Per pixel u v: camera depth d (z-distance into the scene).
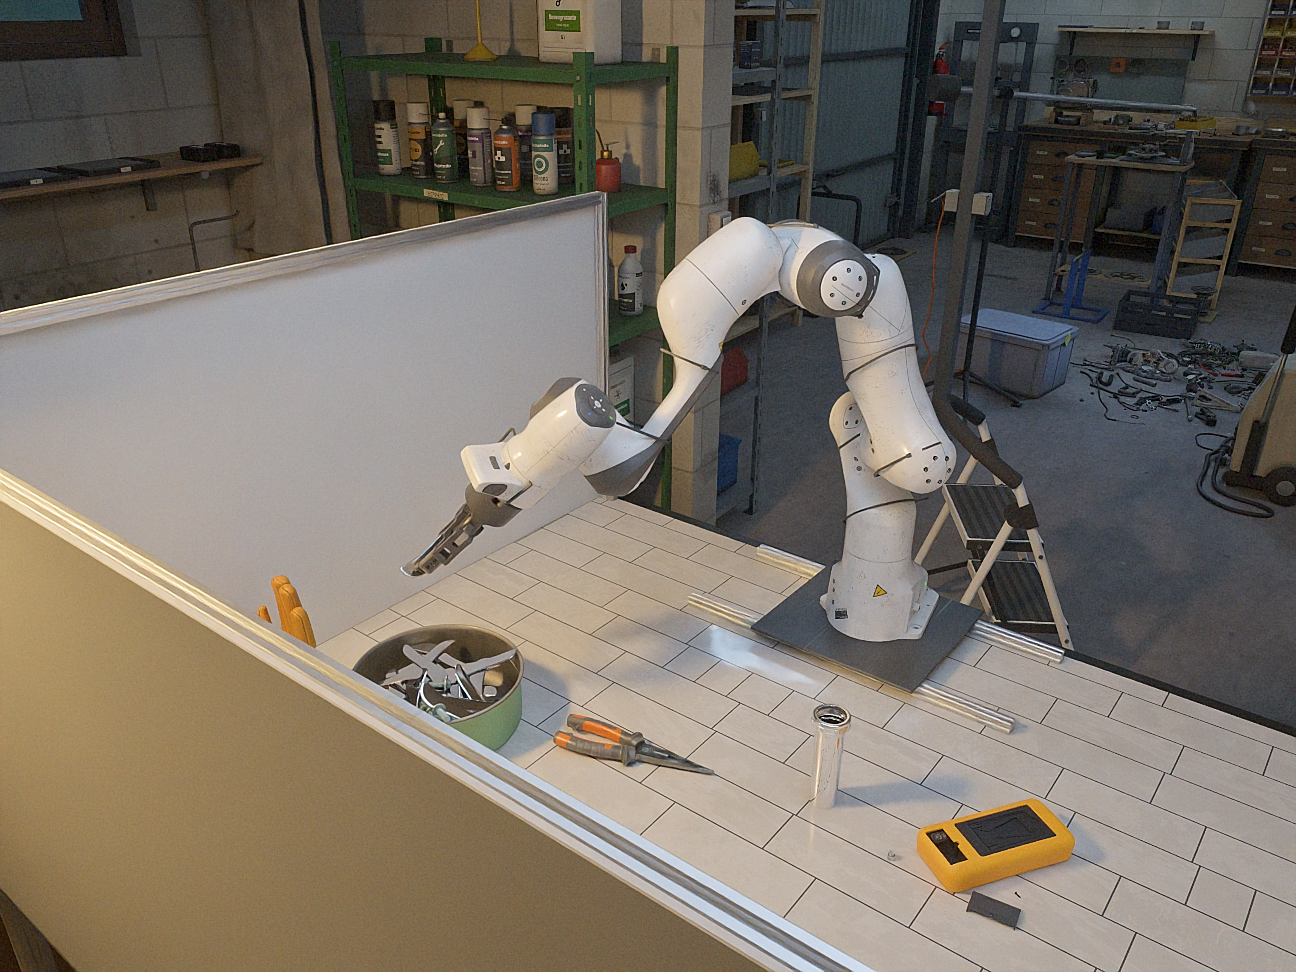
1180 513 3.835
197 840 0.760
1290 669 2.947
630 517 2.168
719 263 1.369
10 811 1.093
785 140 6.414
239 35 2.952
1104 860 1.314
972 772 1.462
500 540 2.035
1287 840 1.347
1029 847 1.283
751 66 3.130
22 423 1.265
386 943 0.616
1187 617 3.191
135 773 0.795
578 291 2.018
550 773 1.455
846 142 7.128
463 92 3.149
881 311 1.463
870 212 7.767
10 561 0.806
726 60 2.749
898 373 1.511
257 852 0.694
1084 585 3.361
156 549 1.453
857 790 1.427
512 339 1.908
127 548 0.704
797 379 5.148
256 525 1.574
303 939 0.697
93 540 0.714
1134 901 1.255
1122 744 1.518
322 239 3.083
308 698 0.568
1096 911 1.241
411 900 0.575
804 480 4.077
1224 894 1.265
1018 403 4.822
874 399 1.530
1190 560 3.515
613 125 2.885
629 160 2.896
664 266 2.950
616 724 1.553
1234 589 3.344
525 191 2.794
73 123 2.906
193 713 0.680
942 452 1.516
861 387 1.535
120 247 3.104
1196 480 4.098
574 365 2.069
